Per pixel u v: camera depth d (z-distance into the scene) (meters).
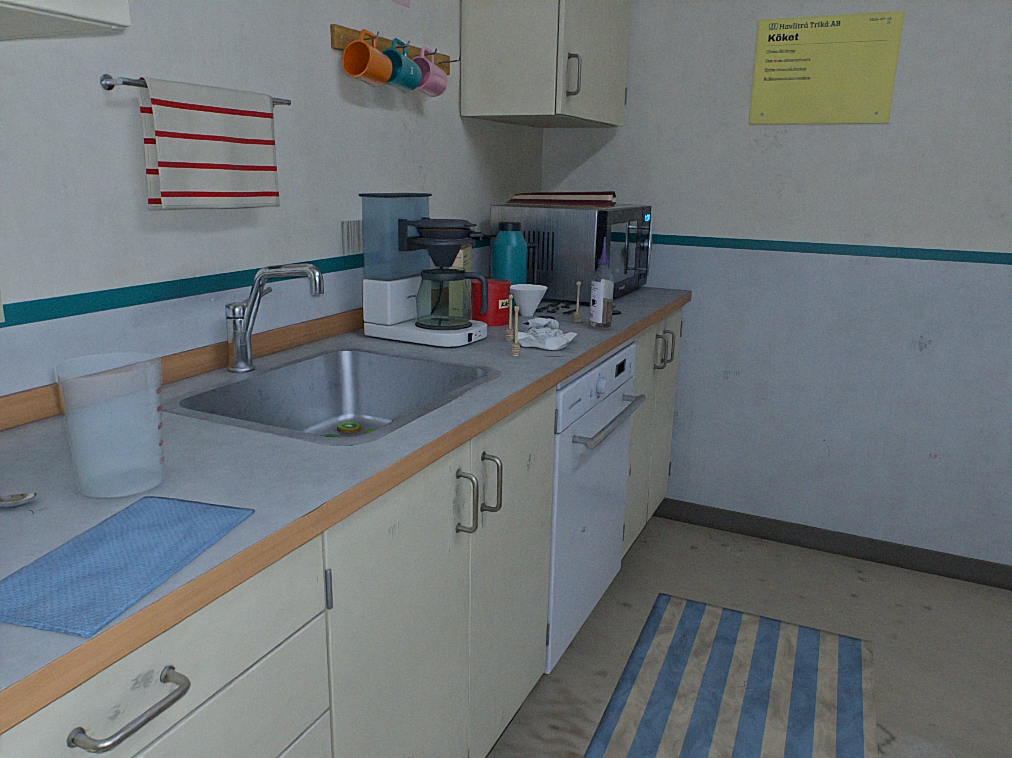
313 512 0.906
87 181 1.245
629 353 2.133
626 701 1.939
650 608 2.358
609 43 2.433
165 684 0.770
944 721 1.891
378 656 1.138
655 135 2.681
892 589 2.496
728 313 2.708
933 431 2.507
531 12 2.119
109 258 1.299
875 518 2.648
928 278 2.415
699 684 2.009
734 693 1.977
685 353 2.808
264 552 0.837
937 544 2.580
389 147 1.987
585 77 2.284
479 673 1.491
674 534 2.847
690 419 2.855
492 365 1.600
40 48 1.149
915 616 2.344
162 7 1.329
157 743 0.771
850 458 2.639
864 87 2.370
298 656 0.962
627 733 1.828
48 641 0.648
